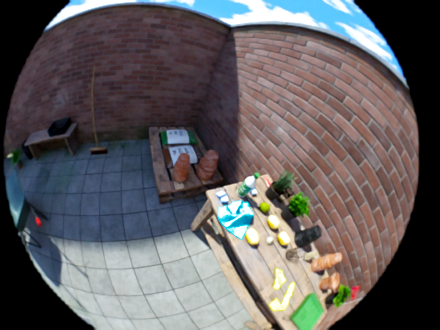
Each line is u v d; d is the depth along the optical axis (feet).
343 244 1.062
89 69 2.404
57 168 2.619
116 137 5.470
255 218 2.120
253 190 2.566
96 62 2.417
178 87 5.272
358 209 1.000
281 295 0.868
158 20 2.439
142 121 5.682
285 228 2.072
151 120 5.895
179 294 1.951
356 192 1.129
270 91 2.937
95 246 1.947
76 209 2.342
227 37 3.998
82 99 3.048
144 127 5.974
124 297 1.114
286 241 1.641
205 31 3.543
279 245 1.738
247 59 3.403
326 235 1.576
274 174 3.128
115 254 2.174
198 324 1.044
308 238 1.567
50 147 2.727
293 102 2.404
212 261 3.187
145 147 6.073
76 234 1.735
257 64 3.092
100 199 3.233
